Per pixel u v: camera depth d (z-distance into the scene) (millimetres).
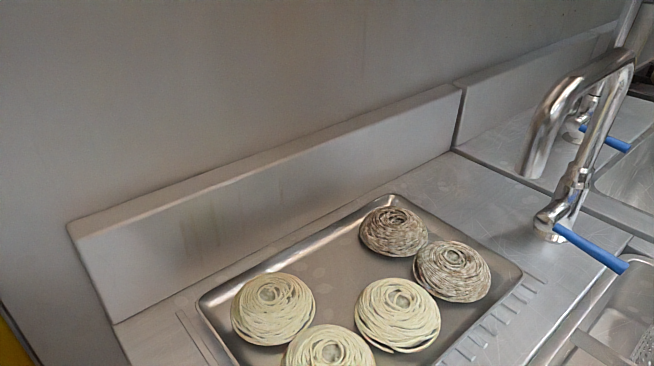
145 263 416
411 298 415
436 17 606
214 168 463
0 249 355
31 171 343
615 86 433
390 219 532
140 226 393
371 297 416
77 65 331
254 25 418
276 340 392
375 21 528
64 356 444
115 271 397
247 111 459
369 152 585
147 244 408
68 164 360
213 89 419
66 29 316
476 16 674
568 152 748
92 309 441
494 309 447
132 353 401
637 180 965
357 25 510
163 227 411
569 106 317
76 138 355
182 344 410
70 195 373
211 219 447
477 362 399
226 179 443
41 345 420
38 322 407
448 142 729
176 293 463
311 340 370
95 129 362
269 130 492
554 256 522
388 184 652
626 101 951
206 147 444
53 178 357
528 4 769
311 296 434
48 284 396
